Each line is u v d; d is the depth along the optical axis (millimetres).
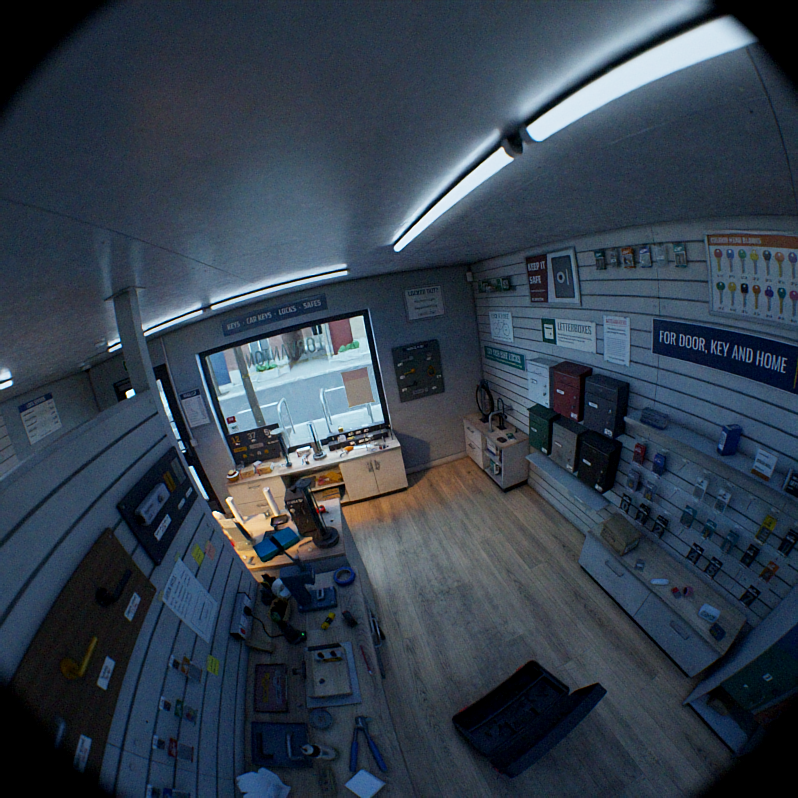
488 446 3168
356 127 352
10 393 760
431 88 262
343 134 367
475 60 193
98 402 2315
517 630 1438
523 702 843
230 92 174
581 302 1707
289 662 794
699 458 986
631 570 1197
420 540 2520
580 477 1913
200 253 744
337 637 935
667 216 788
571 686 908
